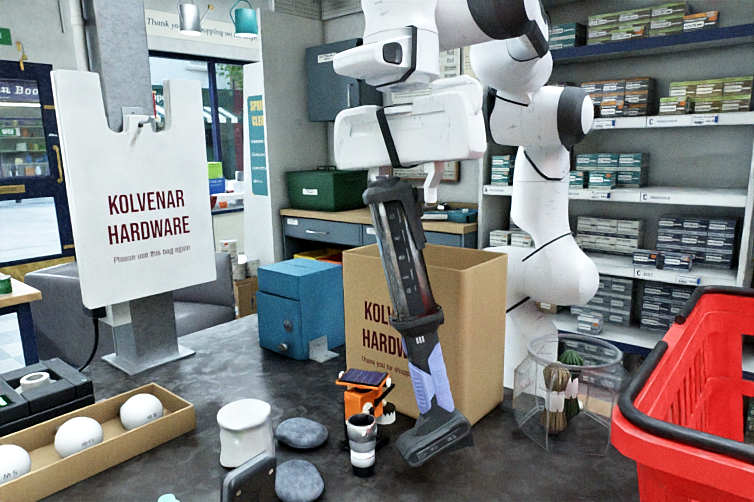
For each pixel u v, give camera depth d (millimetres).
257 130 3306
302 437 745
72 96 861
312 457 731
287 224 3240
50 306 2428
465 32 643
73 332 2405
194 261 1068
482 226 2495
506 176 2390
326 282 1084
